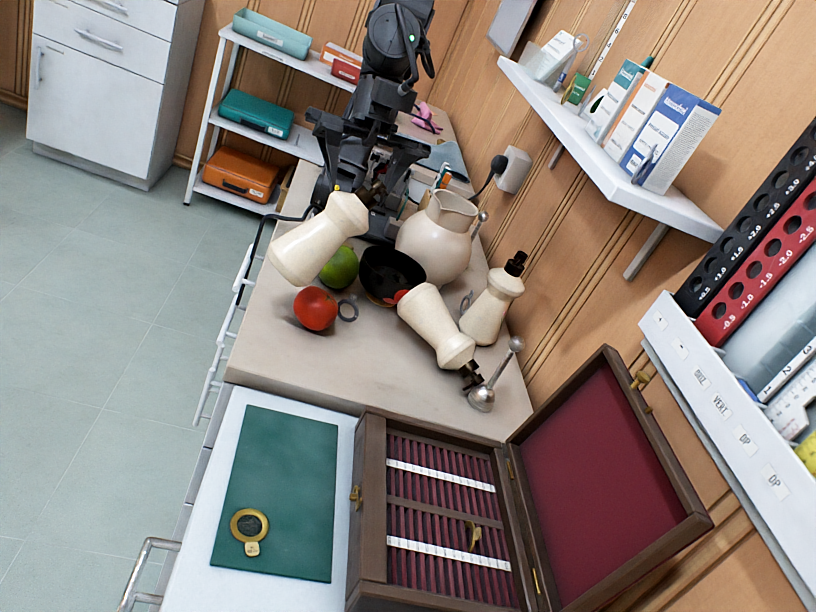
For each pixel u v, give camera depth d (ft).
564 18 4.514
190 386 5.758
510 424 2.797
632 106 2.428
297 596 1.772
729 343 1.923
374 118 2.388
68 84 7.295
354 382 2.574
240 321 6.865
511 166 4.181
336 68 7.644
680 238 2.393
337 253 2.980
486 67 6.352
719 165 2.311
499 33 5.644
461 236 3.353
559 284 3.243
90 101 7.418
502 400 2.931
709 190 2.320
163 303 6.571
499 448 2.502
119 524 4.402
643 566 1.699
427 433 2.428
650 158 2.114
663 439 1.863
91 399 5.179
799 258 1.774
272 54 7.366
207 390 3.832
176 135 8.912
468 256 3.430
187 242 7.724
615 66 3.437
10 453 4.504
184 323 6.448
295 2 8.167
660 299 2.201
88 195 7.665
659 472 1.838
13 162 7.575
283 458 2.152
